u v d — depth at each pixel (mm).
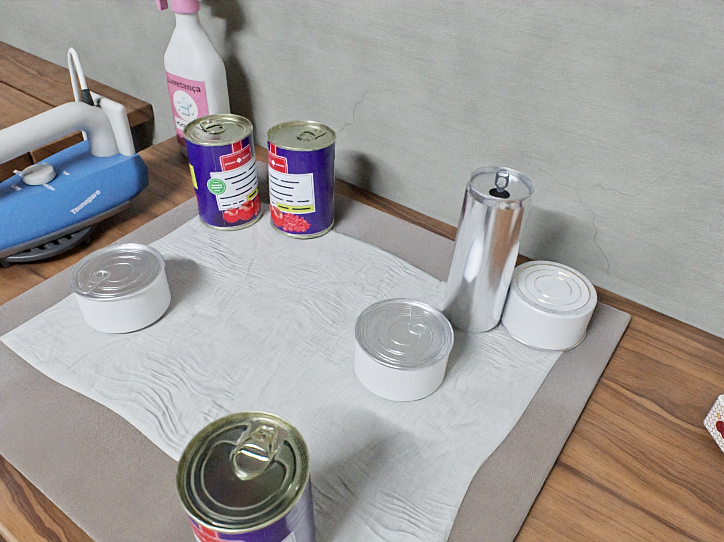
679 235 598
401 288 646
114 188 710
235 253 684
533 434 508
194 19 748
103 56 1043
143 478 466
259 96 859
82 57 1084
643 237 621
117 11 957
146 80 1003
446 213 761
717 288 602
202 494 339
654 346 604
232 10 807
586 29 554
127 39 978
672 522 461
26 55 1172
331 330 594
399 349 517
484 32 613
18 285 645
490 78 634
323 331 593
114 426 501
